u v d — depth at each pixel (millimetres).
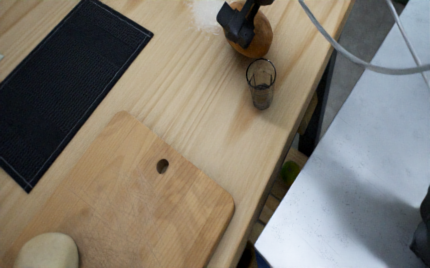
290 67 542
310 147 1179
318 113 1005
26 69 564
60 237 379
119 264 390
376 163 486
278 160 471
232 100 517
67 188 439
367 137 506
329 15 594
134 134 473
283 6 610
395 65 568
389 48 587
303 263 426
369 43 1749
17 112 523
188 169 443
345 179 476
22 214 446
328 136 510
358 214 452
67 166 477
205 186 431
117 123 483
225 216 411
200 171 441
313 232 443
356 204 458
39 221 420
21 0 655
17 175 471
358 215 451
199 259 388
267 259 430
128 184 437
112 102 527
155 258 391
